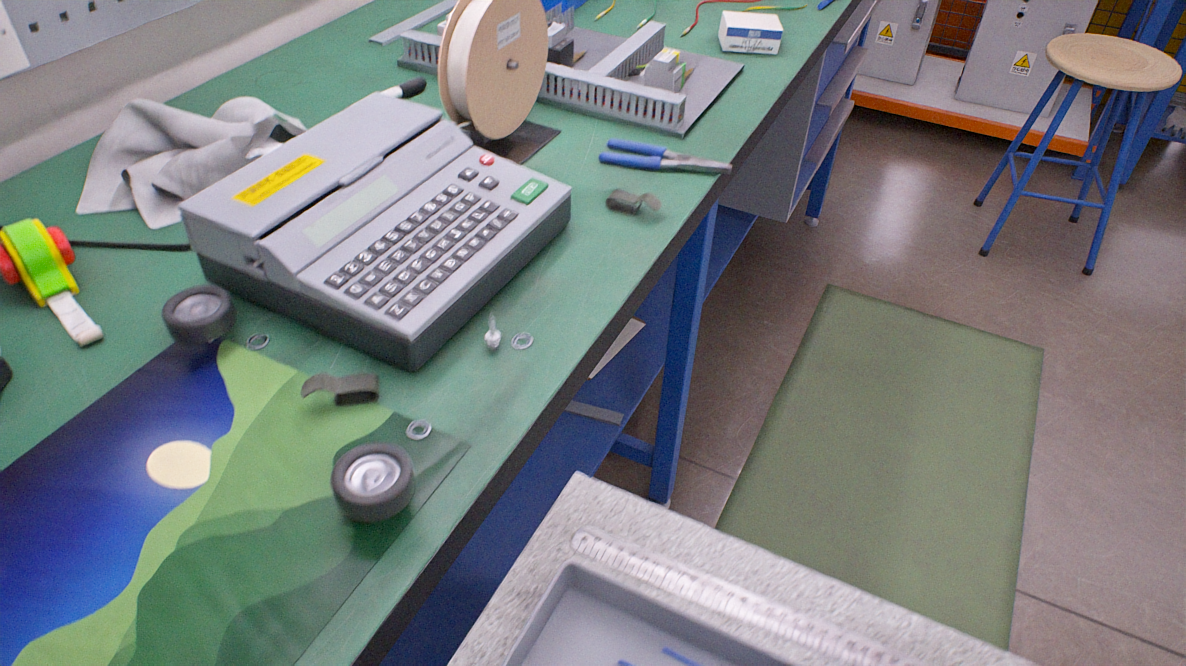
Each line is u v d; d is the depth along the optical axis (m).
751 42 1.302
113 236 0.892
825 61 1.687
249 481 0.649
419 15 1.383
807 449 1.757
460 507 0.637
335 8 1.398
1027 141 2.672
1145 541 1.611
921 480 1.703
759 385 1.907
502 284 0.830
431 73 1.222
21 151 0.999
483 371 0.751
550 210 0.870
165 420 0.694
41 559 0.591
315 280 0.743
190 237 0.791
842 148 2.776
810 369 1.945
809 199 2.363
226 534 0.612
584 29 1.347
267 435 0.685
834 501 1.656
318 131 0.884
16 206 0.930
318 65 1.236
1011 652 1.428
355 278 0.751
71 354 0.752
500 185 0.884
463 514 0.635
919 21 2.738
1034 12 2.557
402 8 1.420
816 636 0.585
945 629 0.593
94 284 0.829
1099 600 1.510
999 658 0.578
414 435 0.686
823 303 2.135
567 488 0.679
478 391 0.732
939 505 1.656
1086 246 2.377
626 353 1.735
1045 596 1.513
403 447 0.680
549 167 1.030
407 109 0.928
